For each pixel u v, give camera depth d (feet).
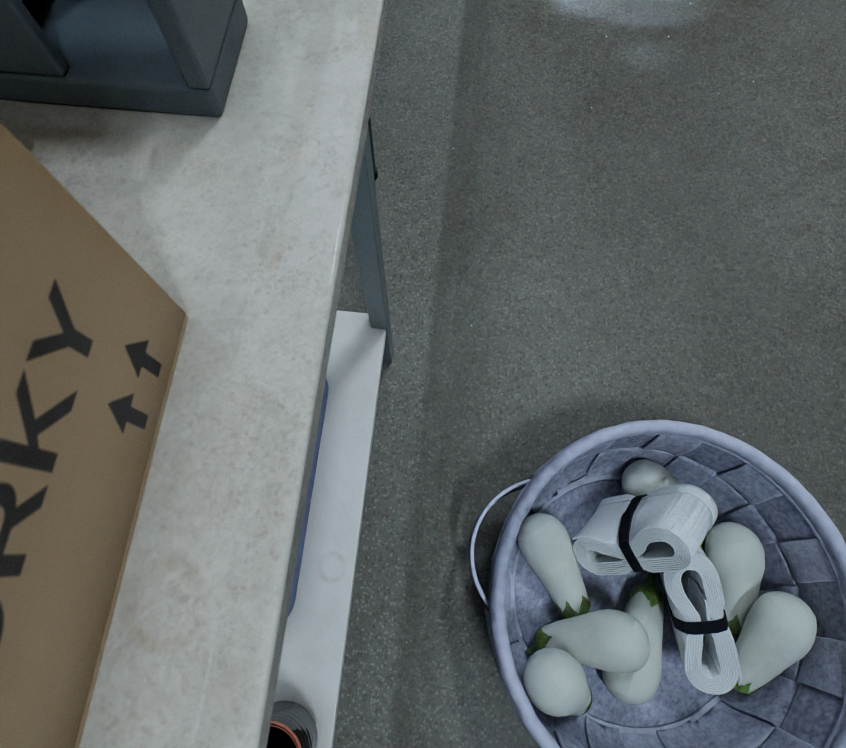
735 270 3.363
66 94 1.025
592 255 3.396
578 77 3.852
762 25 4.012
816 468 2.975
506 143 3.668
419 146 3.659
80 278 0.630
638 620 2.380
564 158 3.629
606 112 3.753
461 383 3.131
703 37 3.974
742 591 2.539
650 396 3.106
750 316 3.264
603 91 3.812
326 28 1.125
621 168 3.604
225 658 0.753
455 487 2.944
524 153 3.642
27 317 0.554
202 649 0.756
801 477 2.959
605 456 2.783
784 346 3.203
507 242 3.425
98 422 0.692
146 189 0.999
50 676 0.645
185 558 0.795
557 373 3.150
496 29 3.997
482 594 2.318
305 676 2.191
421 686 2.640
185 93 0.993
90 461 0.683
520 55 3.917
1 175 0.504
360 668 2.665
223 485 0.828
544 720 2.363
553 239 3.432
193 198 0.992
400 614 2.743
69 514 0.651
